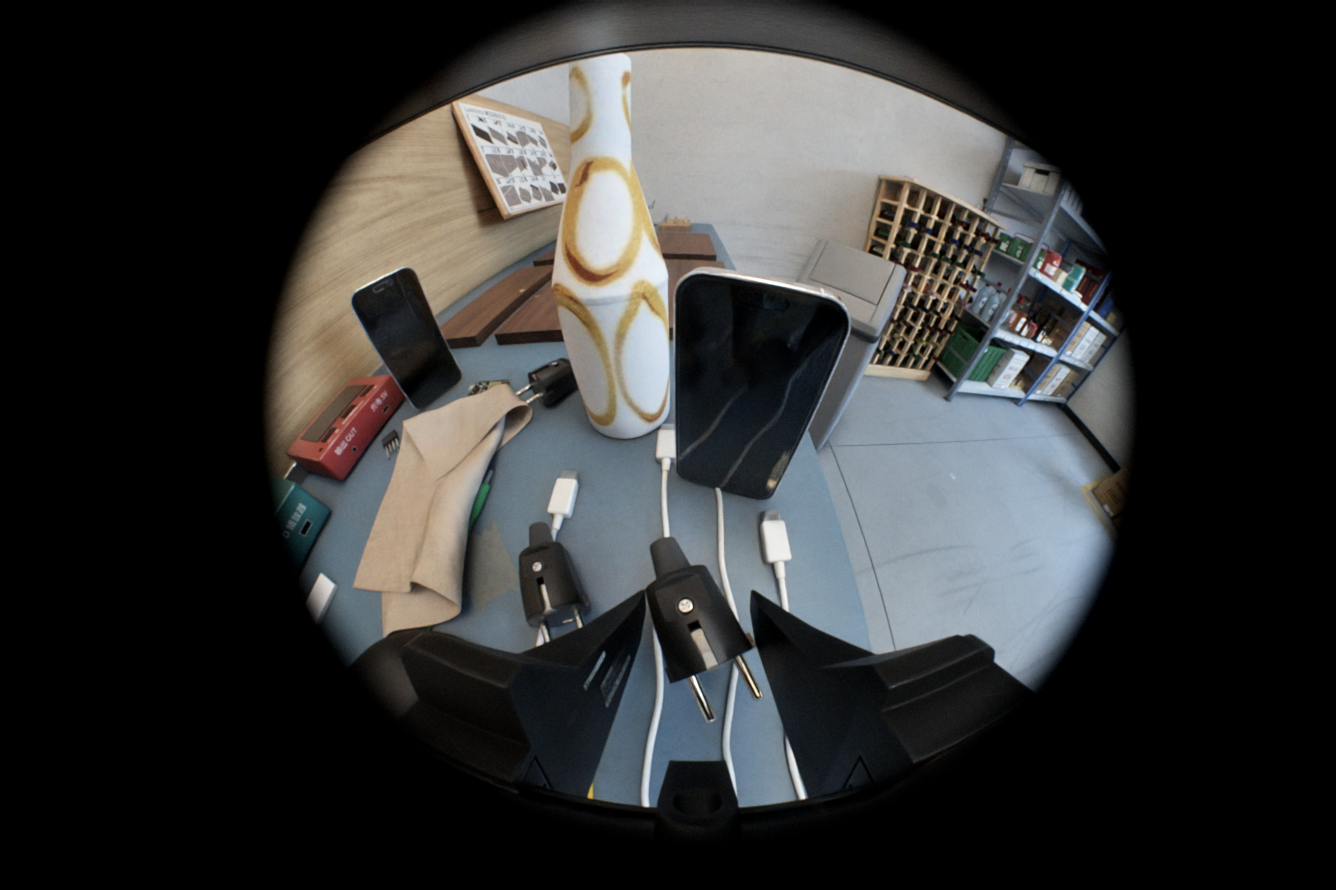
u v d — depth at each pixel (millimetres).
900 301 1367
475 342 320
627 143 106
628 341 163
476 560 141
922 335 1543
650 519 179
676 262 549
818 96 814
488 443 193
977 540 884
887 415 1462
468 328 330
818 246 881
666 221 1041
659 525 176
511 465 198
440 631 103
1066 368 1413
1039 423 1538
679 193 1205
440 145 285
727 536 173
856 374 913
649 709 98
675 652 76
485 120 352
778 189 1185
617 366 173
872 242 1353
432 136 259
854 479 1141
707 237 798
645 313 158
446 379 250
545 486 189
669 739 87
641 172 1114
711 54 696
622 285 139
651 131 967
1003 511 976
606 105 85
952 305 1342
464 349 321
